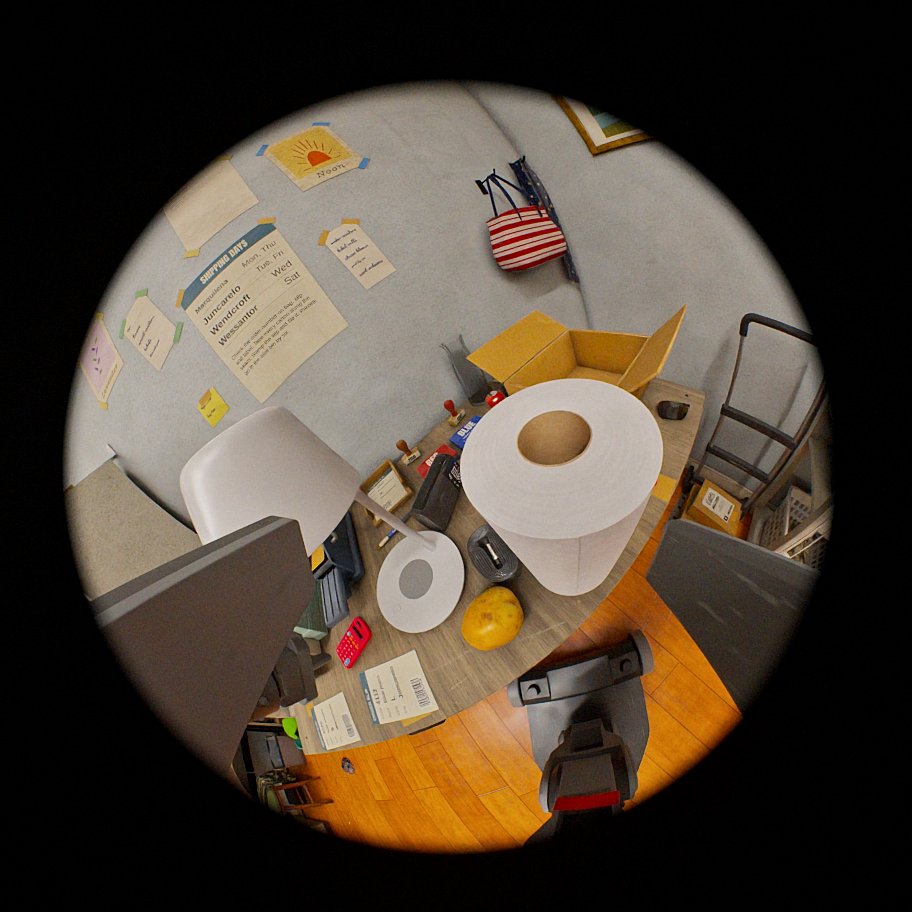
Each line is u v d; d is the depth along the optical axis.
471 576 0.316
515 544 0.113
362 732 0.180
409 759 0.495
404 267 0.422
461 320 0.567
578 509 0.084
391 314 0.473
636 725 0.229
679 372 0.578
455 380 0.651
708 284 0.232
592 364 0.446
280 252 0.258
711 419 0.535
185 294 0.165
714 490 0.497
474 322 0.588
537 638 0.210
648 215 0.218
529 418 0.136
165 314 0.151
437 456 0.422
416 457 0.598
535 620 0.228
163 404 0.236
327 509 0.150
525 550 0.112
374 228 0.329
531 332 0.438
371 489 0.604
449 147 0.215
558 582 0.161
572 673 0.498
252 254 0.222
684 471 0.804
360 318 0.442
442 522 0.382
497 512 0.105
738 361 0.241
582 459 0.097
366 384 0.529
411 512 0.360
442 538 0.373
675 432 0.254
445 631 0.273
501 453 0.129
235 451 0.106
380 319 0.467
